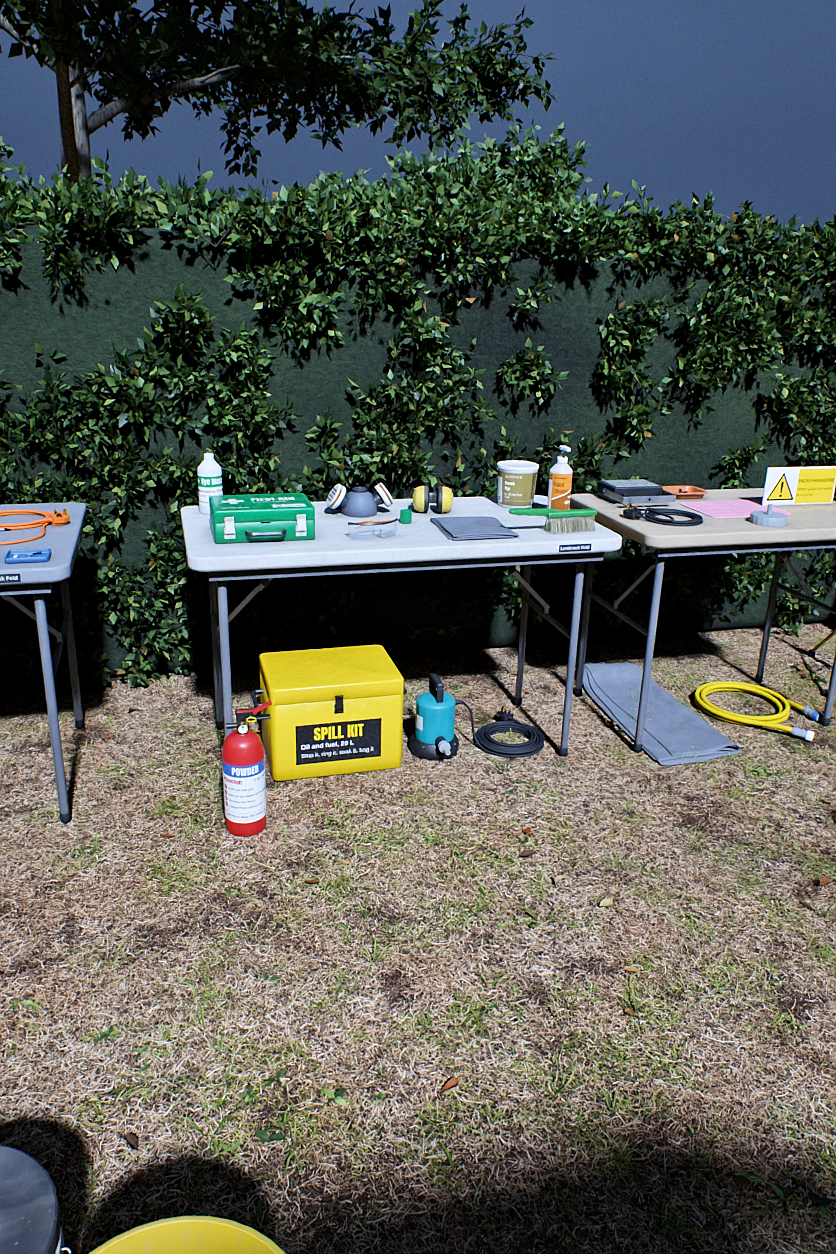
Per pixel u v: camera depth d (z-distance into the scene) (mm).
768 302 3377
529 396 3427
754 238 3335
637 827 2543
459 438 3409
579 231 3163
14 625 3204
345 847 2414
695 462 3710
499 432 3443
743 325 3480
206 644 3415
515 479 2892
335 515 2772
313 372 3186
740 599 3998
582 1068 1741
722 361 3542
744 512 2956
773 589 3405
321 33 12763
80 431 2978
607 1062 1756
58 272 2873
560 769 2847
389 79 13424
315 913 2152
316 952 2026
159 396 3046
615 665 3541
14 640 3221
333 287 3106
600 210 3142
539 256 3272
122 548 3214
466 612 3661
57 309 2908
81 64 10826
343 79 13139
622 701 3306
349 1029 1817
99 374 2965
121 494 3029
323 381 3206
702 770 2869
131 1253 1035
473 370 3316
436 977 1962
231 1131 1590
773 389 3693
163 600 3250
